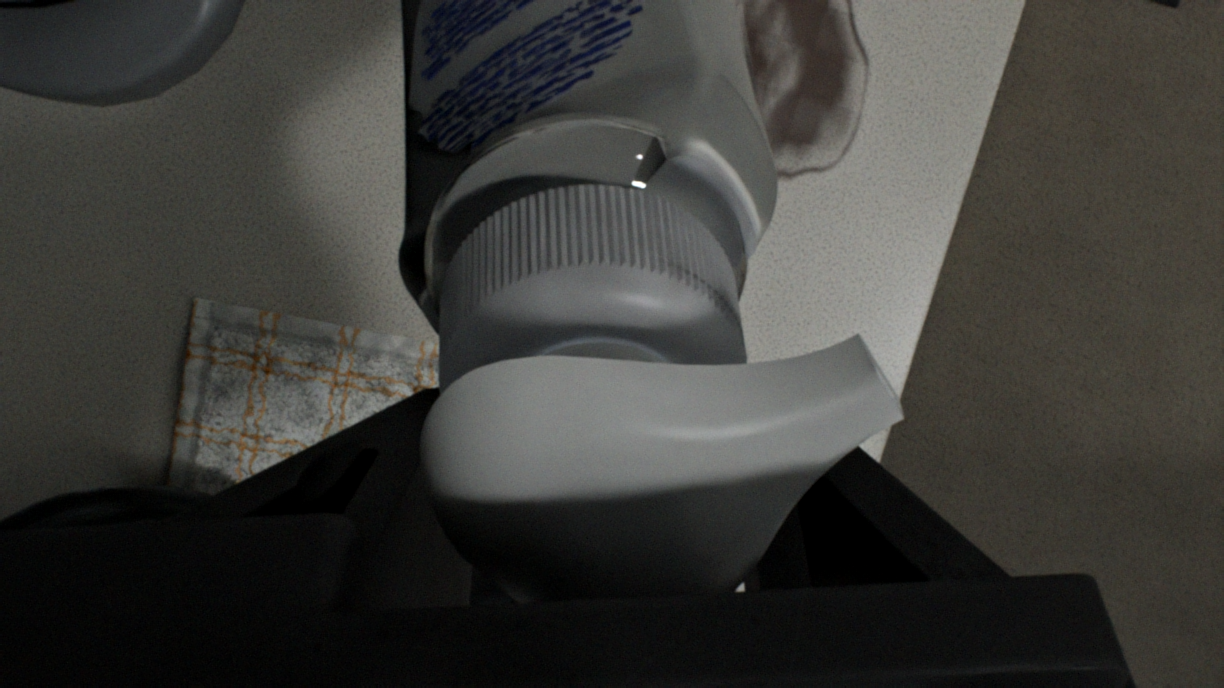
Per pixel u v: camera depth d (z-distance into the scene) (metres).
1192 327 1.360
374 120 0.420
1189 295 1.355
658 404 0.090
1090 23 1.315
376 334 0.426
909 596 0.073
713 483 0.093
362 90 0.419
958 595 0.073
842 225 0.428
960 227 1.340
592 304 0.104
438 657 0.073
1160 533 1.389
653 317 0.106
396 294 0.428
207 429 0.429
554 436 0.090
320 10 0.415
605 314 0.105
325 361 0.426
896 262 0.430
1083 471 1.378
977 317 1.353
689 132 0.122
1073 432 1.372
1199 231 1.346
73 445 0.433
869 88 0.422
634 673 0.071
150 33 0.379
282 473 0.107
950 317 1.353
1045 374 1.363
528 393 0.089
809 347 0.434
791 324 0.432
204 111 0.419
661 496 0.093
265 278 0.427
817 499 0.116
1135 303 1.355
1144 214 1.342
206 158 0.421
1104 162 1.334
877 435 0.438
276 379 0.427
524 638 0.074
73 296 0.426
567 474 0.091
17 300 0.426
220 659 0.075
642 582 0.101
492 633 0.074
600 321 0.105
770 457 0.093
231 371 0.426
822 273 0.430
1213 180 1.339
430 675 0.073
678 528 0.096
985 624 0.071
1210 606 1.402
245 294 0.427
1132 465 1.378
